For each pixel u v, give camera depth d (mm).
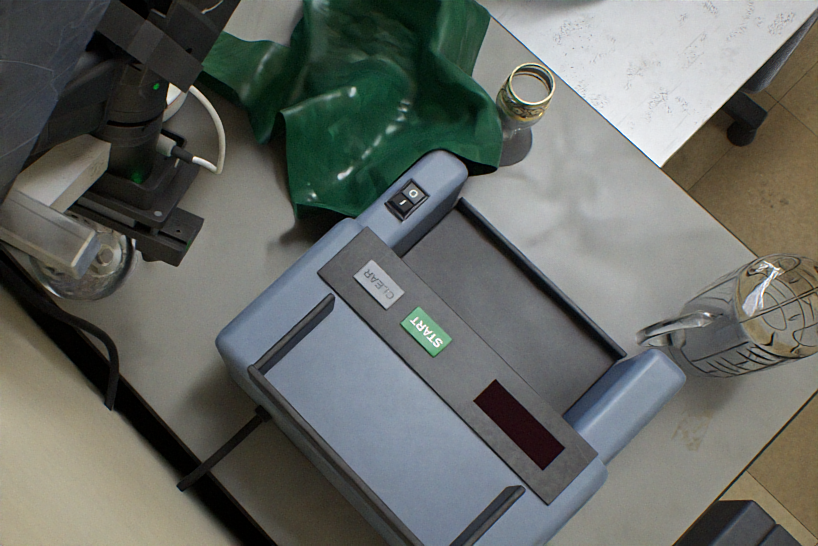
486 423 645
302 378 656
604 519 778
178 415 802
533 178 845
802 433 1642
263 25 881
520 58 870
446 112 815
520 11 1028
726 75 1008
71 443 460
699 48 1015
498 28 877
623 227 833
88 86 468
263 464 792
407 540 588
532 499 636
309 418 650
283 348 626
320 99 803
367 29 864
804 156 1754
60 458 399
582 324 779
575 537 775
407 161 744
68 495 350
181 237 585
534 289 791
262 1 887
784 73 1792
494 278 794
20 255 835
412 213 724
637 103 1002
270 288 674
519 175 845
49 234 485
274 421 768
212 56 830
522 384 650
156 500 573
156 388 807
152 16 444
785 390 800
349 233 679
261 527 781
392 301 662
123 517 417
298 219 819
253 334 663
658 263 826
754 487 1623
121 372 811
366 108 833
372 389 654
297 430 653
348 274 669
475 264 797
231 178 848
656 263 826
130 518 432
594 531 776
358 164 846
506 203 840
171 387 807
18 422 382
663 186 841
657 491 783
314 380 656
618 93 1005
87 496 382
